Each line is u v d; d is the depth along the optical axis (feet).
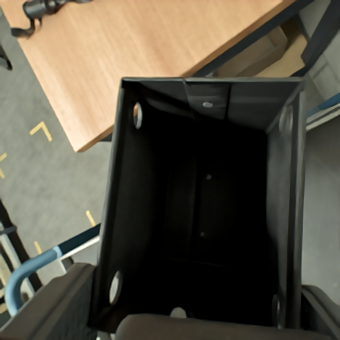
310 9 2.536
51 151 5.164
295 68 2.865
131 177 0.418
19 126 5.373
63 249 1.531
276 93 0.345
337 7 1.706
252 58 2.988
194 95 0.366
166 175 0.711
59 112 1.466
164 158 0.670
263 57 2.513
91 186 4.936
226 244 0.683
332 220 1.089
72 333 0.260
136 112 1.370
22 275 1.417
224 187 0.705
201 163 0.722
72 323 0.258
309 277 1.147
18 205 5.660
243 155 0.710
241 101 0.383
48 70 1.457
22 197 5.590
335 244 1.096
